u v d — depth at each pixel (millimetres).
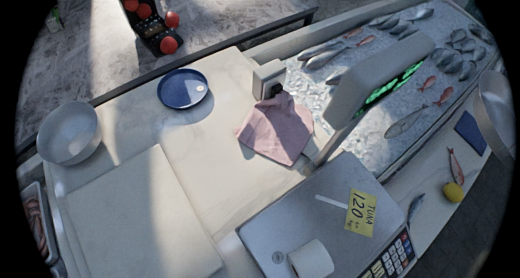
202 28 920
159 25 827
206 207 568
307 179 501
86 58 803
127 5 747
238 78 778
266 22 969
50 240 507
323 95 830
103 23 908
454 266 1362
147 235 510
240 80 774
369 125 752
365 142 717
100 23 908
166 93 719
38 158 628
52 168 573
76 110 612
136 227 516
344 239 444
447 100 817
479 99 437
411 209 595
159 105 701
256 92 712
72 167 582
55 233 551
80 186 546
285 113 694
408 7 1422
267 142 664
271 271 407
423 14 1168
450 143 724
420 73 919
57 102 699
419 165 673
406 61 237
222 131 675
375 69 224
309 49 919
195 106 710
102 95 731
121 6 755
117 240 497
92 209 523
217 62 807
